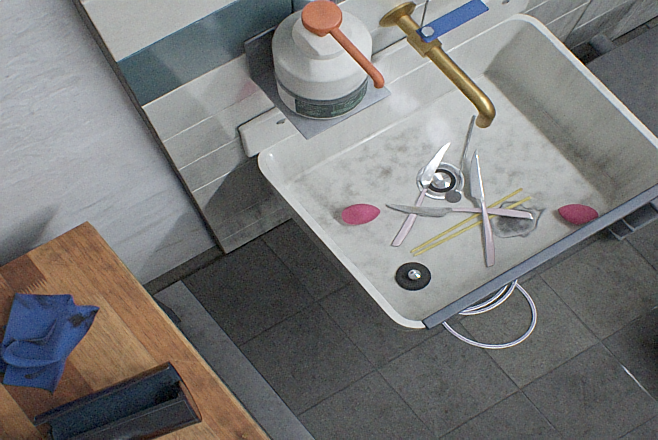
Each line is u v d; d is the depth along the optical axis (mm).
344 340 2154
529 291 2186
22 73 1018
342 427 2107
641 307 2179
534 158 1782
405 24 1342
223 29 1099
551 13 1804
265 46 1199
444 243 1740
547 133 1795
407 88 1665
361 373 2136
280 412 2115
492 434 2105
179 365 1319
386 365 2141
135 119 1288
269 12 1124
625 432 2111
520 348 2153
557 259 2205
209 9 1034
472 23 1542
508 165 1778
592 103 1643
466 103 1808
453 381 2134
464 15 1320
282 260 2199
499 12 1567
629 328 2166
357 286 1616
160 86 1150
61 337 1303
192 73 1165
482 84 1818
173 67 1120
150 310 1337
